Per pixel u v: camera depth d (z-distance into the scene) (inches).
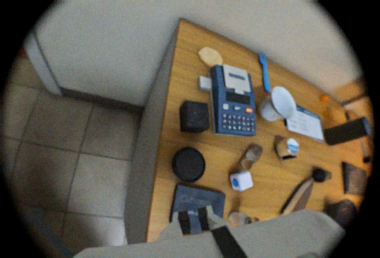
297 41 18.59
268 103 15.64
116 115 40.77
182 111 13.51
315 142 21.11
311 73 23.36
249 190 14.78
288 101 16.56
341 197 20.80
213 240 4.34
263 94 19.26
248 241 4.03
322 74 23.09
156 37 20.71
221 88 14.55
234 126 14.54
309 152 19.94
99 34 20.52
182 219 6.04
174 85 14.78
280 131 18.65
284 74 22.53
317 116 22.46
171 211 11.49
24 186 29.14
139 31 19.94
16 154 29.96
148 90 32.99
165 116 13.62
